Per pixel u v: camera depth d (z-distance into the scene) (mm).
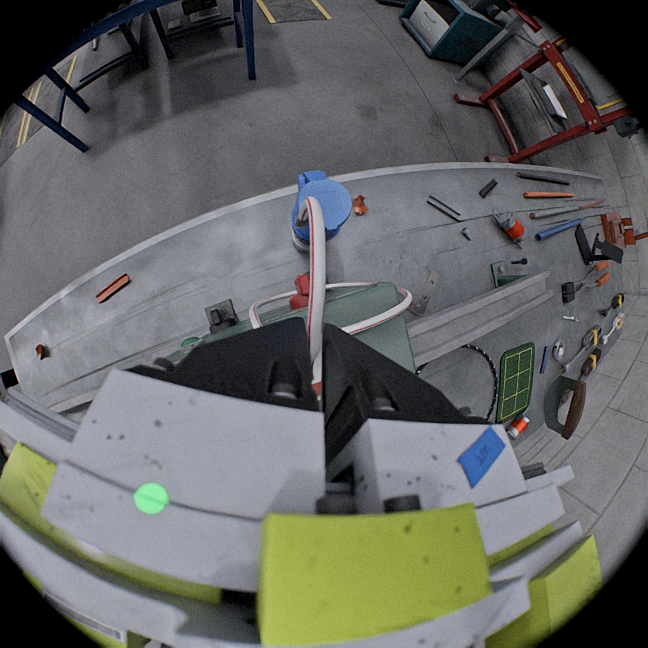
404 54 1098
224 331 245
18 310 924
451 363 414
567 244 445
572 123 800
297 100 1079
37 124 677
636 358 500
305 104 1090
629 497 188
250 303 346
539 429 578
